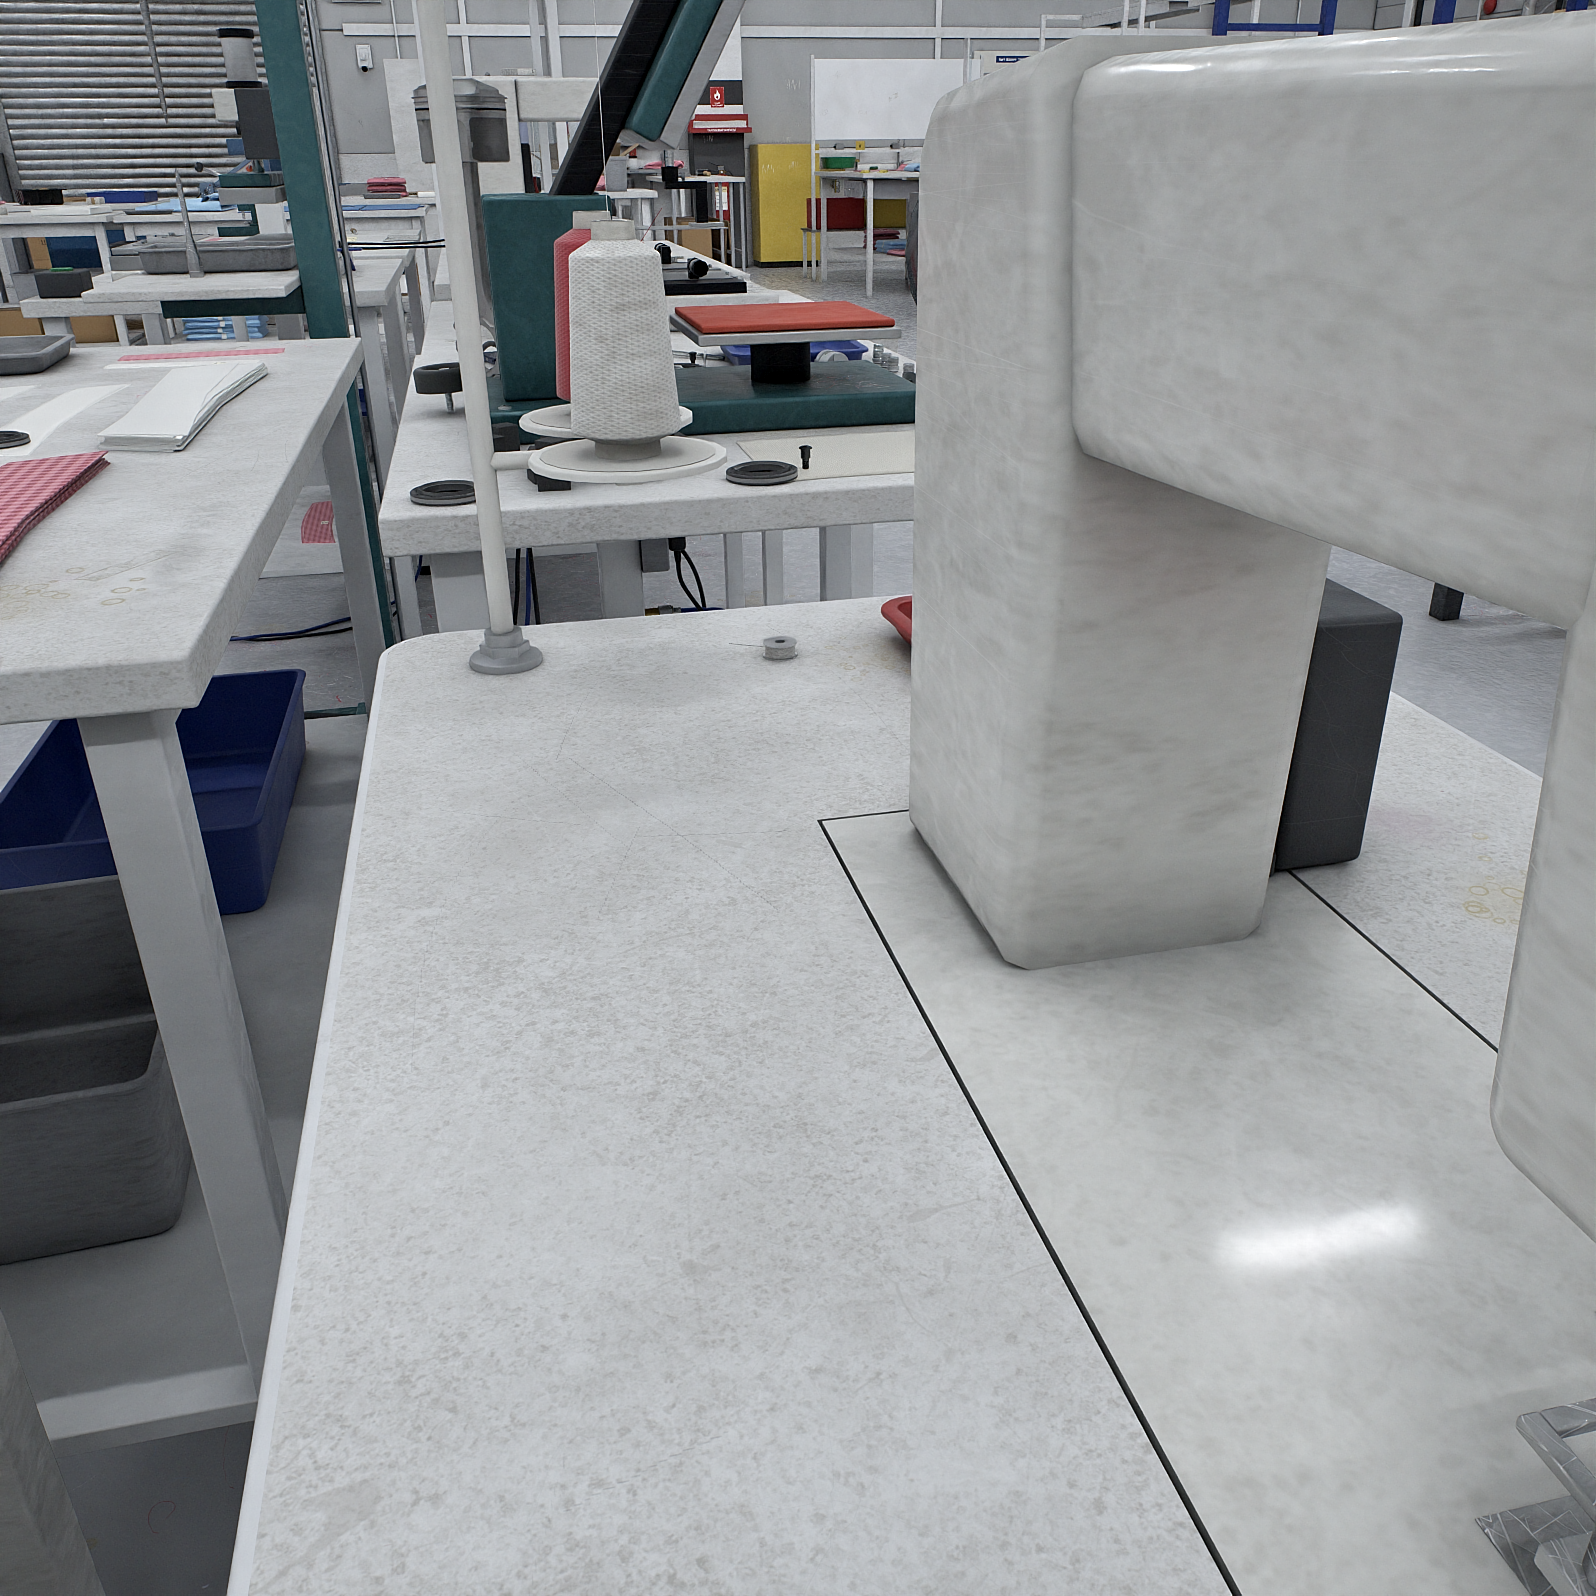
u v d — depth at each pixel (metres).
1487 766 0.653
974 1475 0.307
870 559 2.195
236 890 1.550
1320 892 0.544
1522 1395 0.325
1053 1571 0.286
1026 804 0.463
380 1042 0.460
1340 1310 0.349
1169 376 0.342
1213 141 0.310
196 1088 0.841
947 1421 0.320
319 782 1.898
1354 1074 0.438
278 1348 0.342
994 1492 0.303
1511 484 0.231
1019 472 0.420
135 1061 1.307
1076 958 0.498
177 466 1.132
